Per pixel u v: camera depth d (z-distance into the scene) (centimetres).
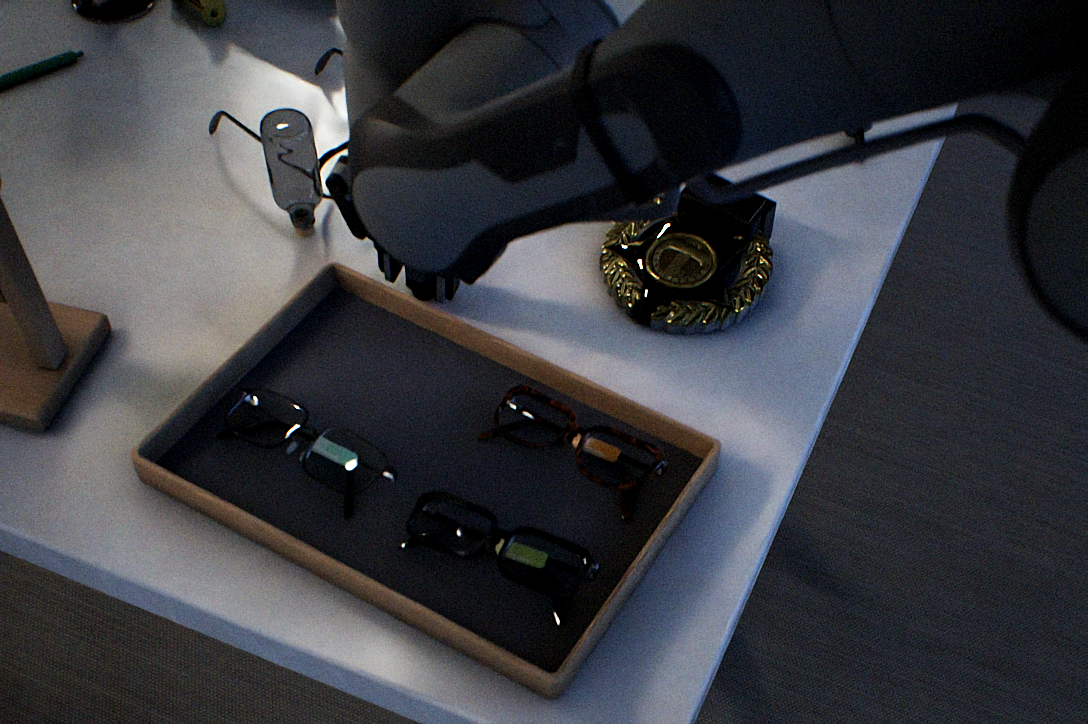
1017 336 204.6
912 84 46.6
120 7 112.8
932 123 51.9
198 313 94.1
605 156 53.0
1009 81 45.6
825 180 106.7
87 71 109.0
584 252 100.1
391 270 93.1
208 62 110.7
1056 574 178.7
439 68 62.7
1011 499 185.8
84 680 160.8
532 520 84.4
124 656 163.1
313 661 79.6
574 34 64.0
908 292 208.8
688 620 81.6
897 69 46.0
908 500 184.6
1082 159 37.2
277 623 79.8
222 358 91.8
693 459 88.1
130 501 84.3
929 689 167.1
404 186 61.2
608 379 92.8
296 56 111.8
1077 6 40.9
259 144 105.0
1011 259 214.7
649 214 61.1
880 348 201.3
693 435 86.9
